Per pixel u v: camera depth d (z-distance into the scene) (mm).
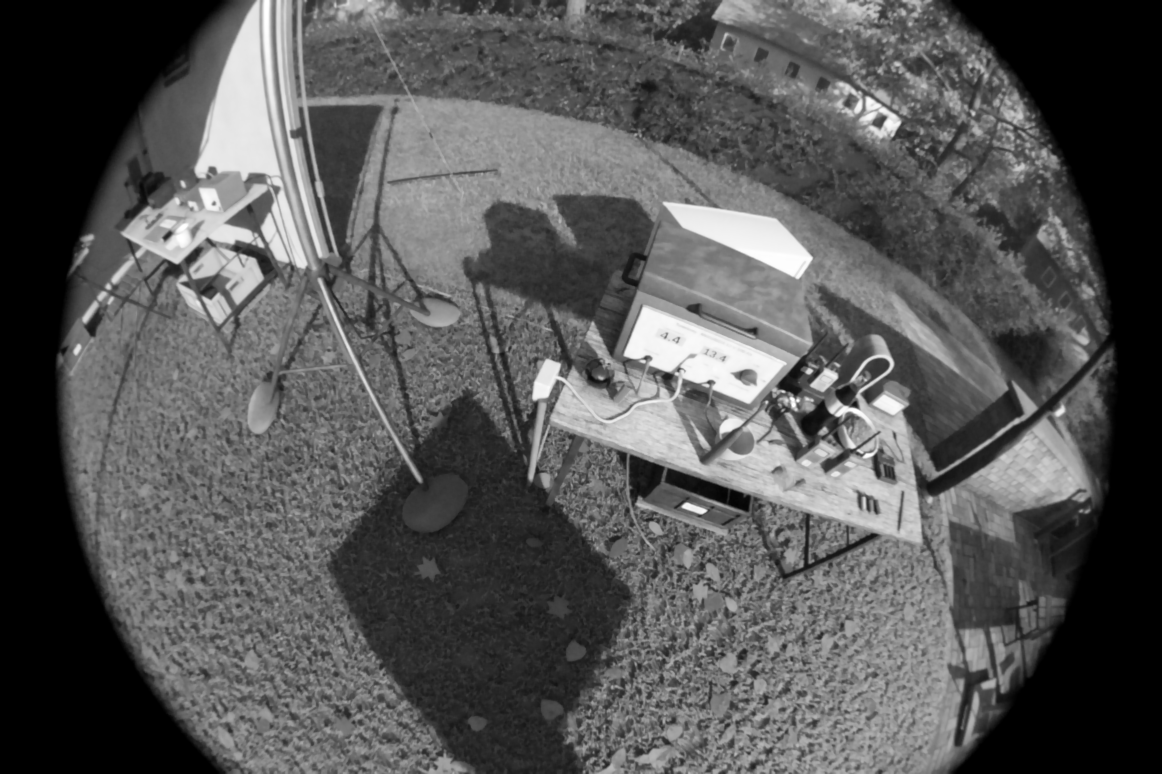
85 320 1139
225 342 1457
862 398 1128
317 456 1359
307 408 1487
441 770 787
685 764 936
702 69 3446
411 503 1310
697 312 761
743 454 853
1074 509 1333
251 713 654
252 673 766
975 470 1498
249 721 633
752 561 1492
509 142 3526
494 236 2443
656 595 1349
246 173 1388
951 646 1243
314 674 874
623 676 1128
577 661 1157
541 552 1379
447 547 1313
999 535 1804
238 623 870
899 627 1333
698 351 874
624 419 893
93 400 971
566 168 3236
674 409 938
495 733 938
